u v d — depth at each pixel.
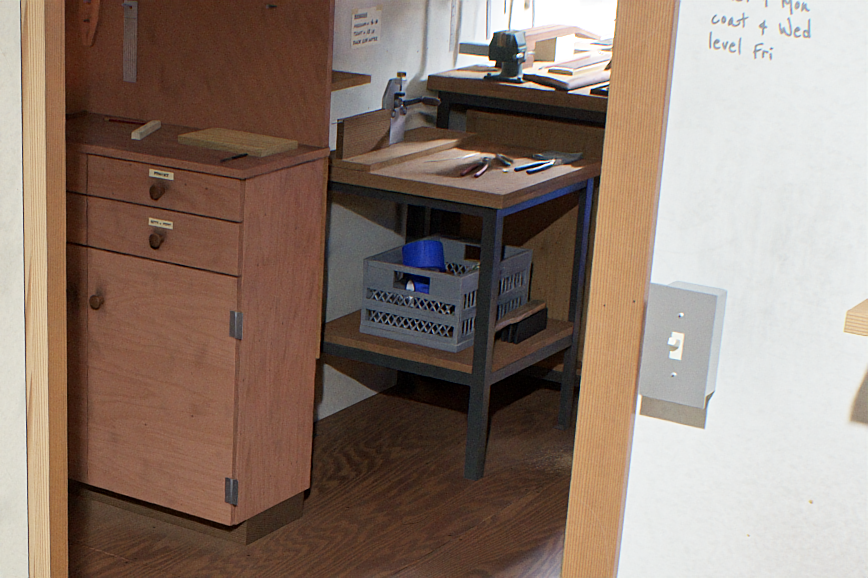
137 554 4.451
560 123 5.241
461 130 5.609
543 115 5.348
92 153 4.319
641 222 1.861
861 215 1.741
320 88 4.278
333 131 5.050
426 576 4.352
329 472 4.971
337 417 5.383
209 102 4.478
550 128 5.265
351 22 4.988
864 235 1.745
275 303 4.339
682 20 1.789
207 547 4.495
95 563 4.399
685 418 1.913
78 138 4.394
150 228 4.300
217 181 4.146
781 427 1.852
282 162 4.192
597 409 1.953
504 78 5.245
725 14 1.762
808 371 1.818
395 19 5.160
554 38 5.598
